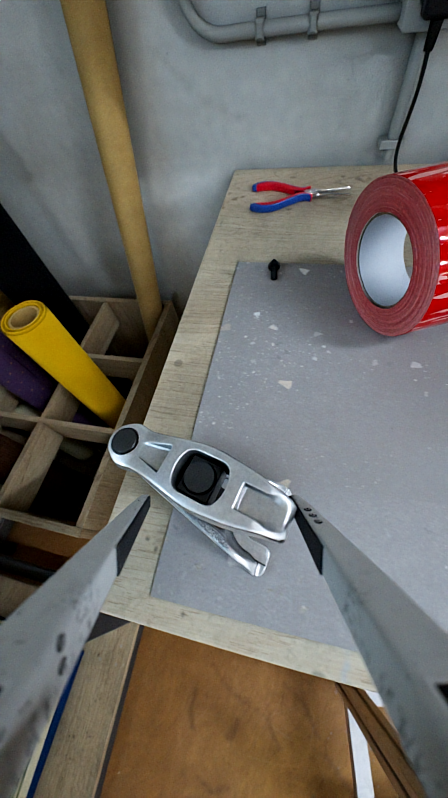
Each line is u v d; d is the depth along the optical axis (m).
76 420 0.827
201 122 0.478
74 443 1.080
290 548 0.209
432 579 0.189
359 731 0.653
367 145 0.461
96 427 0.608
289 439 0.251
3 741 0.053
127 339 0.949
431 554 0.196
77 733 0.593
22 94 0.490
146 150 0.530
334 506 0.219
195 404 0.282
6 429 0.949
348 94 0.415
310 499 0.224
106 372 0.765
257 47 0.393
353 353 0.288
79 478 0.862
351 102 0.421
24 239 0.592
